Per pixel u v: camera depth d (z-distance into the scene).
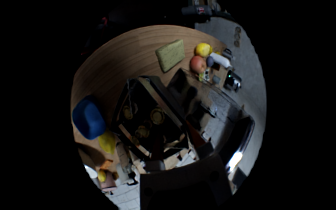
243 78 0.780
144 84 0.071
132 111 0.071
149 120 0.117
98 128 0.121
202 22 0.879
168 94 0.122
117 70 0.129
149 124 0.117
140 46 0.138
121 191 0.253
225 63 0.340
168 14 0.662
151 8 0.470
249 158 0.236
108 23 0.265
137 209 0.170
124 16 0.351
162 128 0.123
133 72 0.163
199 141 0.065
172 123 0.118
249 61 0.486
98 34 0.250
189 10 0.604
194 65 0.271
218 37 0.841
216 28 0.739
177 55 0.200
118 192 0.234
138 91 0.107
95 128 0.115
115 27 0.374
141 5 0.362
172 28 0.158
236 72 0.890
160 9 0.542
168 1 0.471
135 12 0.400
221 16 0.440
